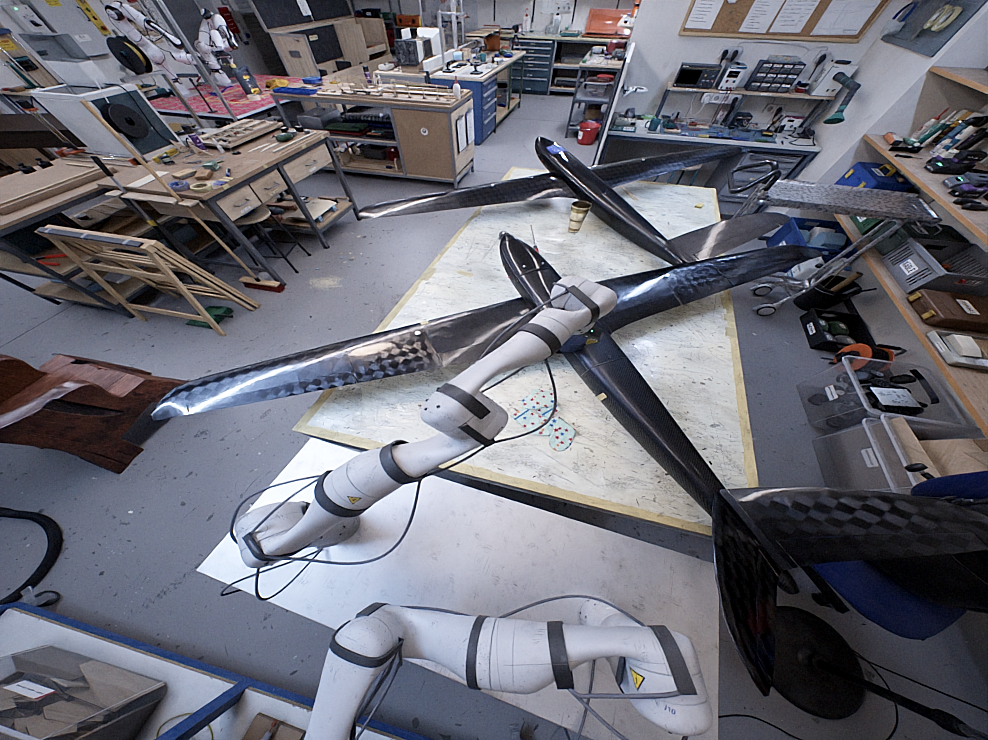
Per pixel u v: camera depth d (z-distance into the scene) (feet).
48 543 4.509
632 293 3.581
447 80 12.618
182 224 8.468
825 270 7.669
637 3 11.988
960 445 4.574
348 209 9.672
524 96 19.986
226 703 3.073
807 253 4.099
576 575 2.342
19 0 9.630
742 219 4.043
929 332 4.792
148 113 7.085
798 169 8.748
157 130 7.311
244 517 1.647
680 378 3.381
